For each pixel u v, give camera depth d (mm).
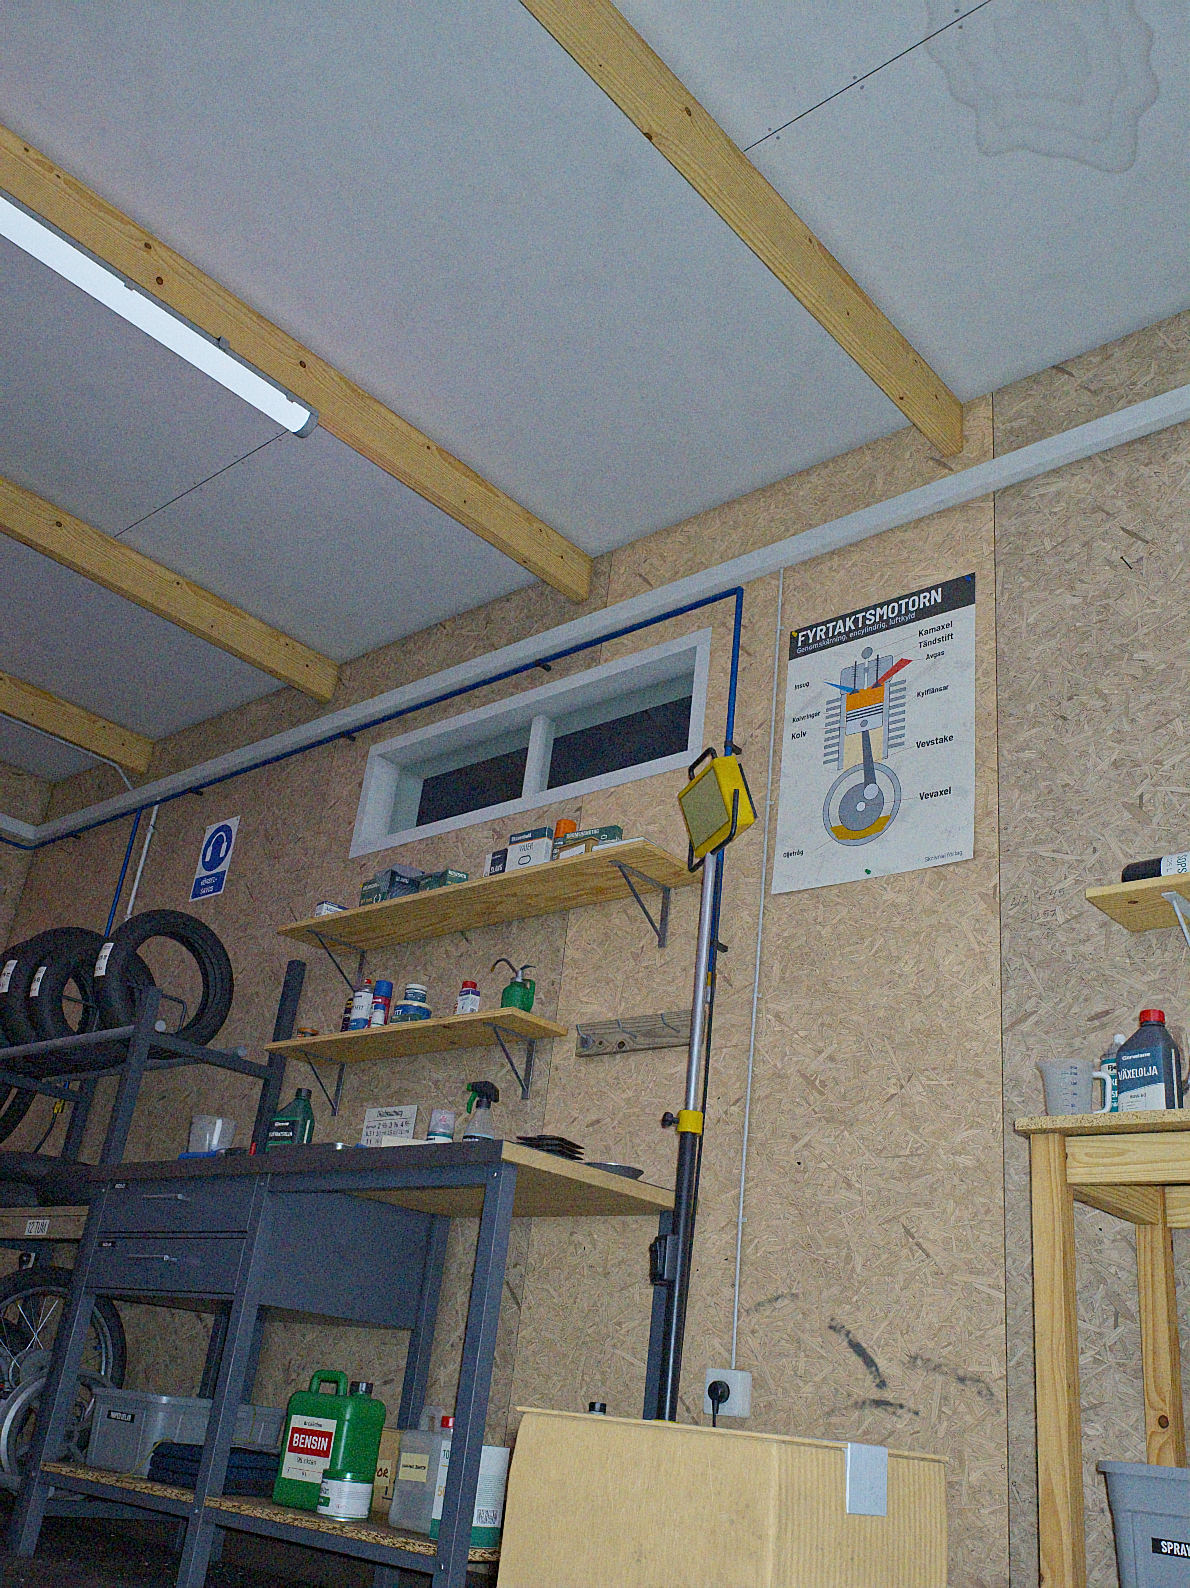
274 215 3054
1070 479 3054
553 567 3974
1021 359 3205
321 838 4539
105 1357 4074
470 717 4228
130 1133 4637
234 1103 4297
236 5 2599
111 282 3017
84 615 4772
